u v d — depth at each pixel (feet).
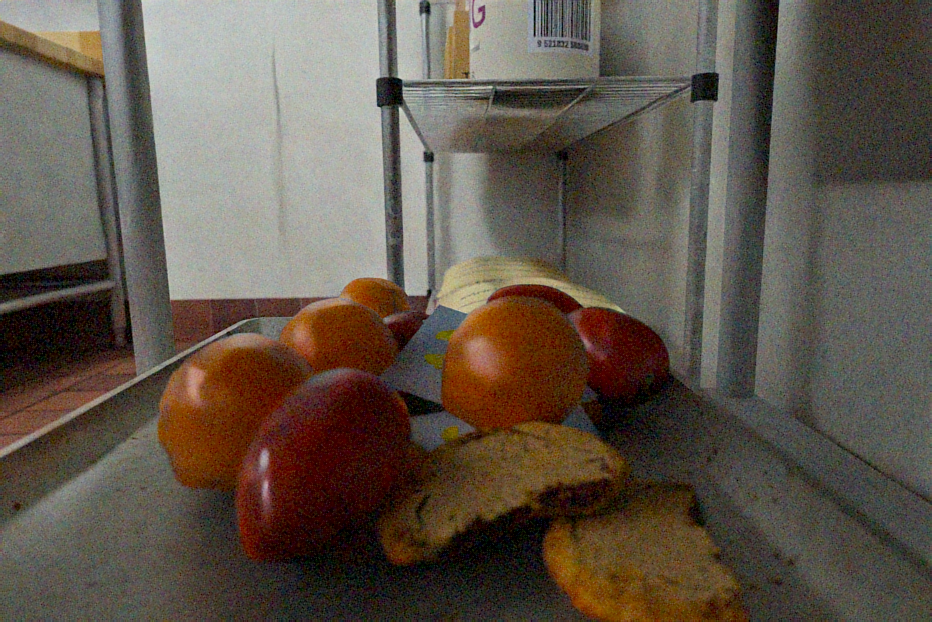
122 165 2.097
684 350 2.997
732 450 0.929
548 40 2.983
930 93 1.687
